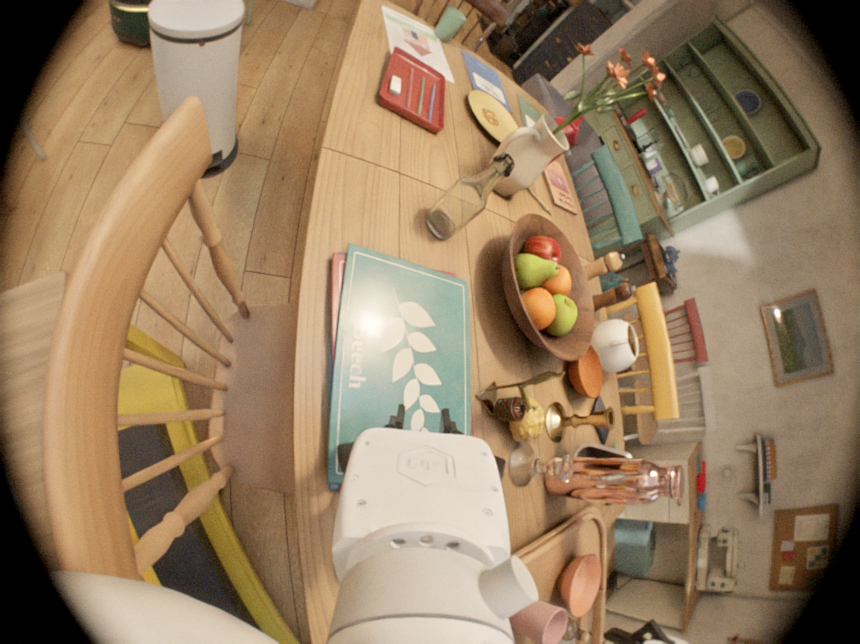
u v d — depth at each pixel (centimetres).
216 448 45.0
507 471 46.8
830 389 81.2
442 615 6.9
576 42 224.0
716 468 139.6
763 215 125.2
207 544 53.0
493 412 47.4
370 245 43.0
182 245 82.6
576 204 95.2
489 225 60.9
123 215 14.4
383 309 39.0
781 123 102.4
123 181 14.0
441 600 7.4
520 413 42.2
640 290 89.1
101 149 64.3
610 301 72.4
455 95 69.7
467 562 9.3
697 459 134.8
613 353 65.2
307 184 118.3
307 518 28.4
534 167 57.4
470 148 65.5
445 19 70.4
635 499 35.7
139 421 19.6
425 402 38.9
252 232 99.8
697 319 160.9
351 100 48.3
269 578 71.2
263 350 56.1
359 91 50.1
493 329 53.3
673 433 173.1
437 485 14.7
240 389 51.2
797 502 84.8
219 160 90.3
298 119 122.8
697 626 93.6
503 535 12.0
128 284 17.0
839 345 78.8
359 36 55.2
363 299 37.7
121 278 15.8
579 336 58.1
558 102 148.4
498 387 45.2
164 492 47.5
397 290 41.0
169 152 17.6
